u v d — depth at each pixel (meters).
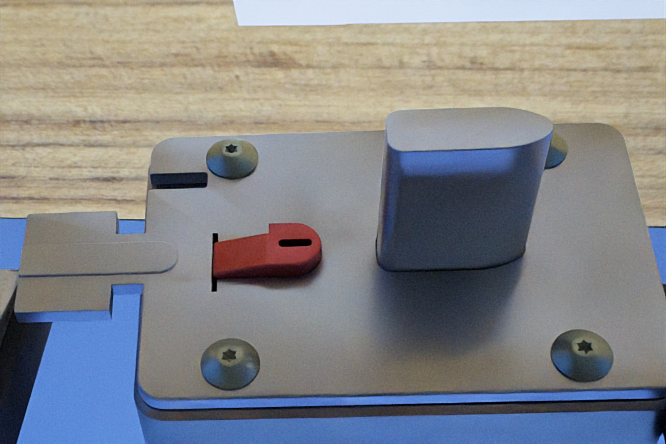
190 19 0.456
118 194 0.611
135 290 0.101
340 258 0.101
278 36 0.463
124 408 0.598
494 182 0.090
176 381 0.094
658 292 0.097
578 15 0.435
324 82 0.493
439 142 0.088
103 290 0.100
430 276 0.099
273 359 0.095
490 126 0.088
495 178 0.090
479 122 0.089
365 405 0.094
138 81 0.503
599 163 0.105
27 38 0.478
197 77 0.496
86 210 0.633
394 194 0.092
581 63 0.465
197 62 0.485
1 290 0.109
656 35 0.444
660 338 0.094
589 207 0.102
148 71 0.495
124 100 0.519
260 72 0.489
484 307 0.097
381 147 0.108
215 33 0.464
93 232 0.104
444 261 0.098
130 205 0.622
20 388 0.105
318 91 0.500
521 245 0.098
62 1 0.452
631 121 0.504
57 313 0.100
